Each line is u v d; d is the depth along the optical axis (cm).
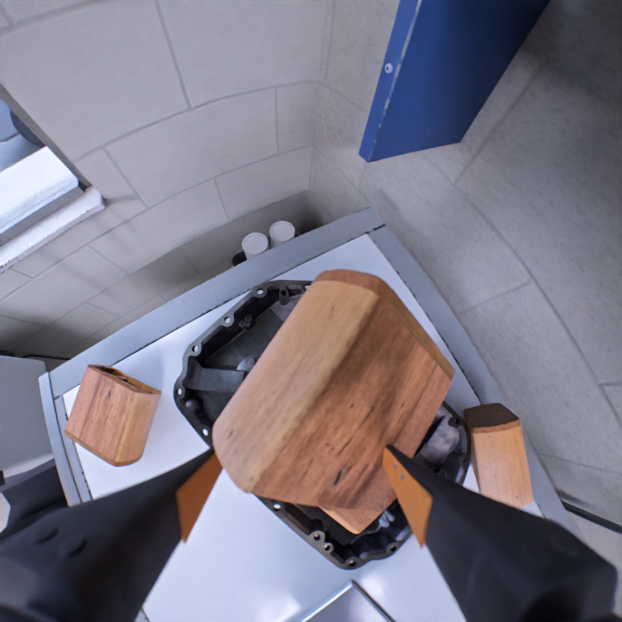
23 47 15.2
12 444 29.9
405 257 37.4
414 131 20.7
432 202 38.2
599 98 11.6
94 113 27.0
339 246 37.5
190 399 24.5
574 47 11.0
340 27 30.1
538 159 19.1
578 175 16.2
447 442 25.0
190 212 61.4
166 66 27.6
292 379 8.2
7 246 34.1
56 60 18.4
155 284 78.5
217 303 32.6
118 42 21.1
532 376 31.9
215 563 19.7
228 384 26.2
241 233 83.9
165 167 44.9
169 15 21.5
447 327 33.3
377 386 9.0
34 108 20.8
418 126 20.2
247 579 19.2
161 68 27.5
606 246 16.3
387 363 9.2
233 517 22.4
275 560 20.5
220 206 66.4
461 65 14.4
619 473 19.7
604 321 18.8
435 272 46.5
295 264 35.6
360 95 37.4
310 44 35.3
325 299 9.8
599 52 9.9
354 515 16.7
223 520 22.1
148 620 15.6
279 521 22.6
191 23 23.9
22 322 48.7
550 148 17.4
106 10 17.3
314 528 19.8
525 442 26.7
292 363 8.7
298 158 65.6
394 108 16.7
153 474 23.4
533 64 14.3
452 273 42.0
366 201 56.2
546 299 25.6
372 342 8.7
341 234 38.1
